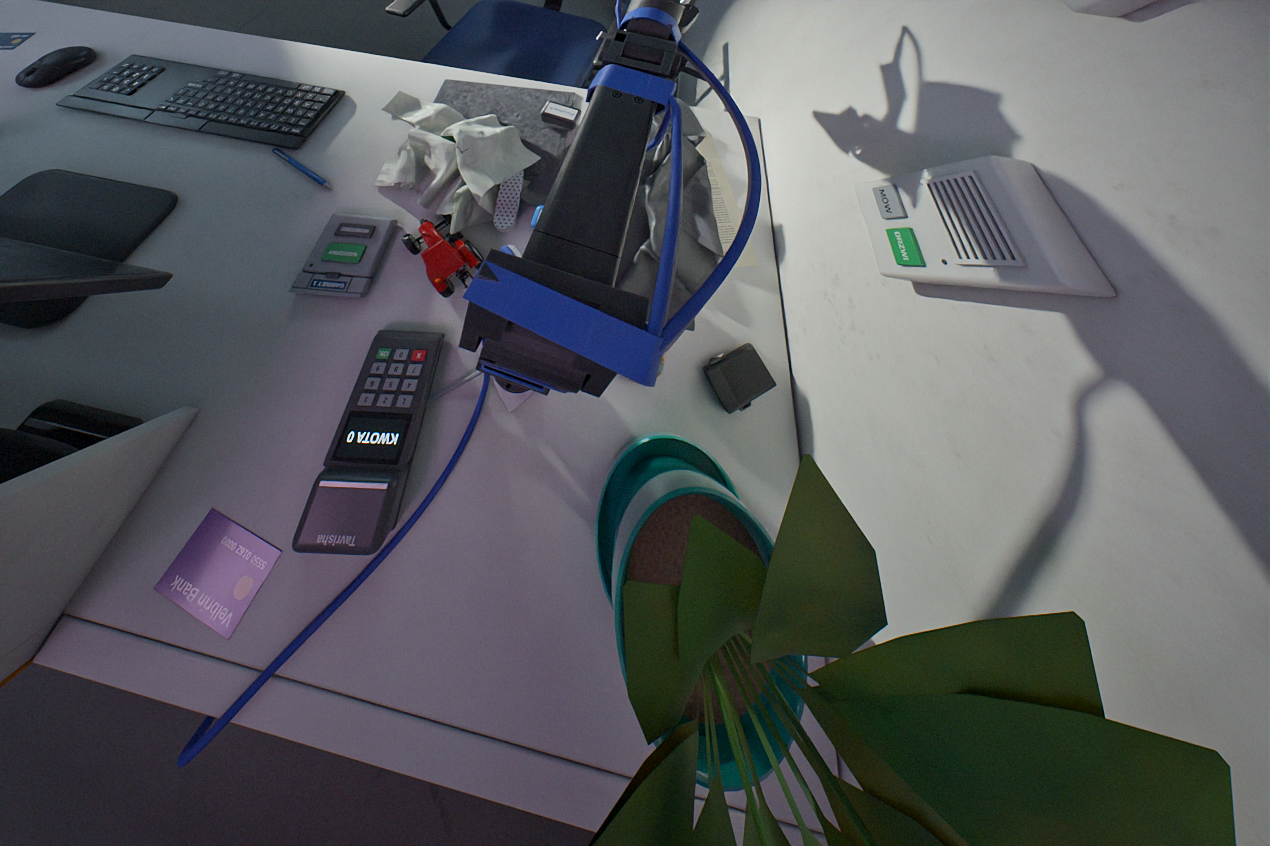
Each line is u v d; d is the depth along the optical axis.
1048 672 0.171
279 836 0.556
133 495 0.368
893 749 0.192
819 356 0.438
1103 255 0.235
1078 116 0.265
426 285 0.515
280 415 0.421
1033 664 0.173
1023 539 0.237
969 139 0.335
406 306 0.497
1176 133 0.219
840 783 0.205
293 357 0.456
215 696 0.308
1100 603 0.203
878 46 0.475
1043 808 0.160
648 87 0.315
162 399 0.425
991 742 0.171
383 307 0.495
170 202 0.560
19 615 0.298
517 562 0.362
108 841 0.547
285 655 0.319
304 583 0.347
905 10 0.447
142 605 0.335
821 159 0.527
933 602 0.274
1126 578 0.197
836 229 0.464
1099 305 0.232
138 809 0.563
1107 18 0.263
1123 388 0.214
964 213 0.292
